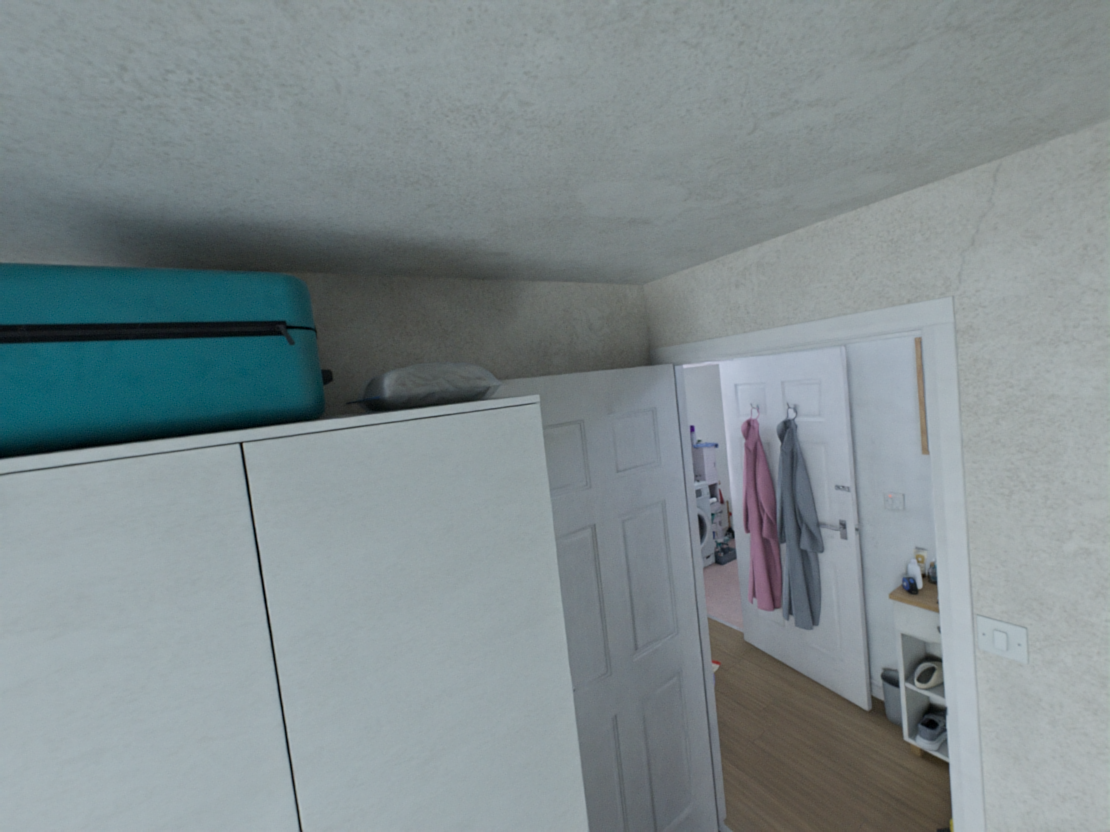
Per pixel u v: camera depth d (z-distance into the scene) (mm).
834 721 2439
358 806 720
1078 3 525
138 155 612
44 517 538
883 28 530
